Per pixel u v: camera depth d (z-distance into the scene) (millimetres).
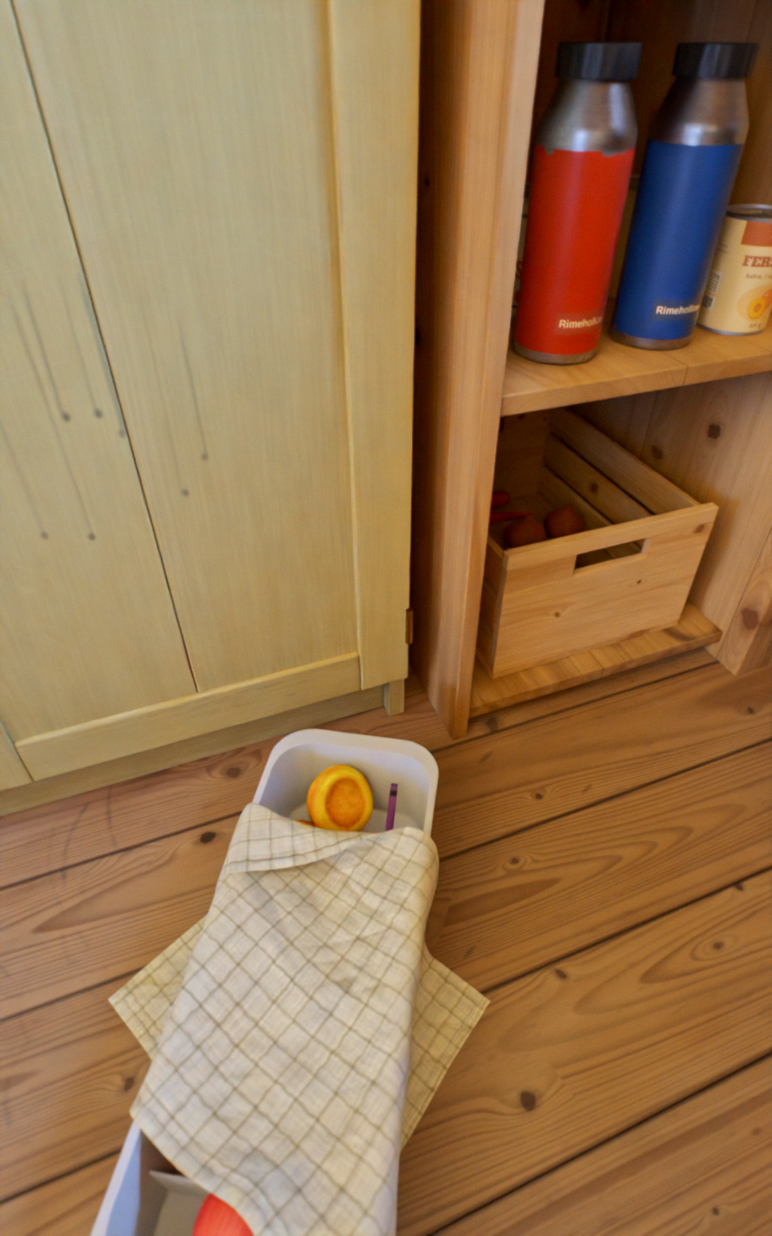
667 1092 597
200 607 684
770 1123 581
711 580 983
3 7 386
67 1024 636
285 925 601
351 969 578
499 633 856
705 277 658
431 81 548
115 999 651
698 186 598
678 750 883
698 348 699
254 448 602
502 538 1141
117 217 464
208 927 587
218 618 700
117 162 446
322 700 824
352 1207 448
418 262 649
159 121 441
